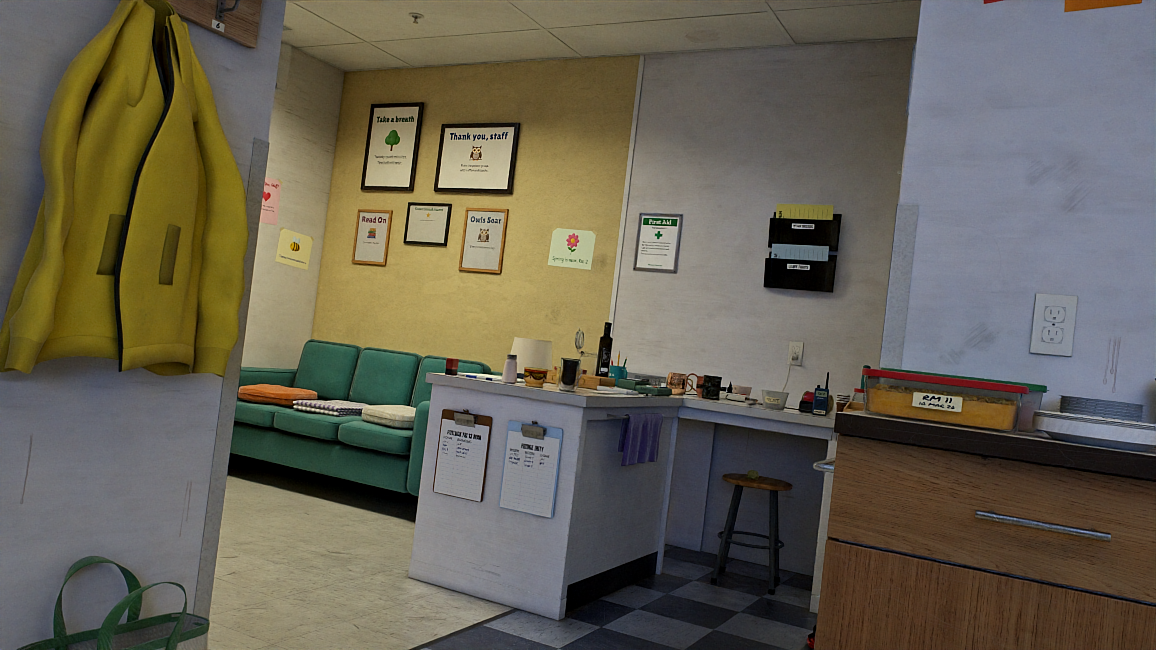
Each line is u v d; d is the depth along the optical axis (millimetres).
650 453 3515
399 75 5676
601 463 3329
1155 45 1615
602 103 4966
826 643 1400
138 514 1750
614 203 4882
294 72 5526
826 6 3955
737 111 4589
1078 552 1249
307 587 3121
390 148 5641
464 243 5325
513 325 5129
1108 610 1228
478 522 3270
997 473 1305
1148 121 1611
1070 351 1637
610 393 3431
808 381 4312
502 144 5240
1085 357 1629
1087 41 1667
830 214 4263
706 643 3027
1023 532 1283
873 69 4281
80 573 1655
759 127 4527
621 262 4835
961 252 1742
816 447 4270
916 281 1777
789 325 4377
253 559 3390
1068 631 1248
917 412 1377
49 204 1441
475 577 3256
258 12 1867
